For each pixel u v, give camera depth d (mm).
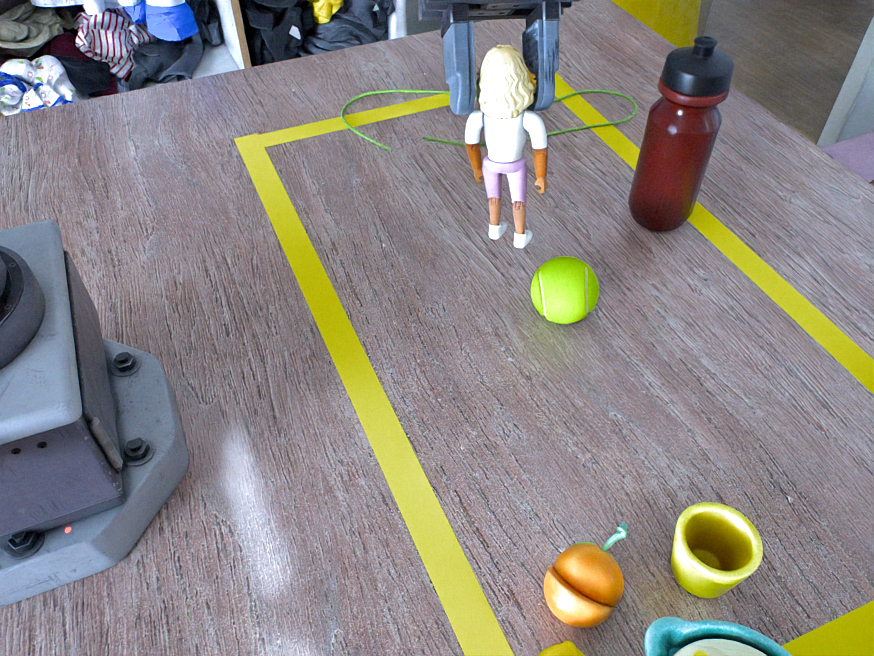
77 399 461
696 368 695
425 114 1012
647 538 576
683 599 542
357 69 1102
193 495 606
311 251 816
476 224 846
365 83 1073
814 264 794
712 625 482
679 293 765
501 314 746
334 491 607
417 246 820
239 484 613
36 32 1703
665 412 660
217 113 1019
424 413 661
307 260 805
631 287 772
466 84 442
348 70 1100
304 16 1706
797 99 2774
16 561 518
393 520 589
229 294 770
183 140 973
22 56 1700
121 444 585
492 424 652
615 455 629
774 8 3320
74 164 937
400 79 1080
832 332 725
